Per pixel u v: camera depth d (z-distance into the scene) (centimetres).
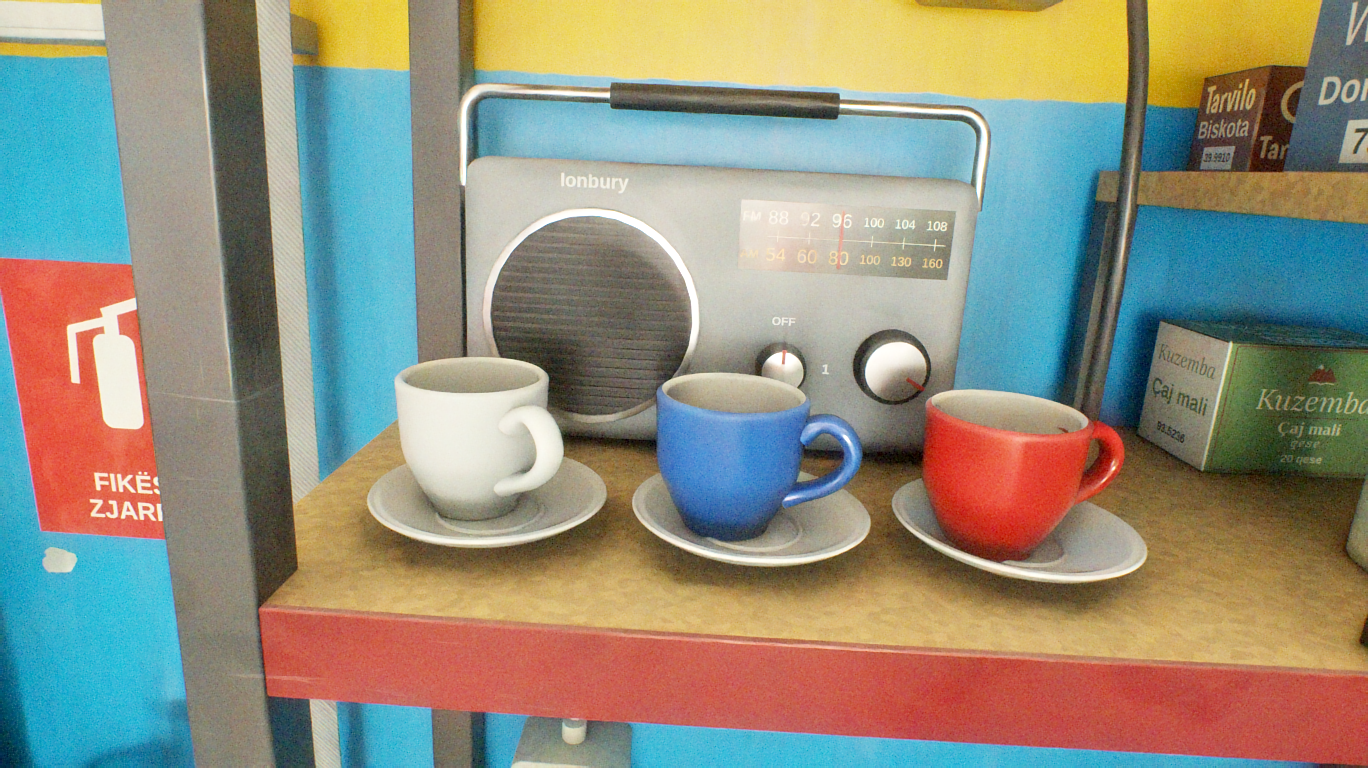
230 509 25.5
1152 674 25.8
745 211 39.3
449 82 45.3
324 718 55.6
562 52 48.5
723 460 29.5
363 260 52.2
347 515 33.7
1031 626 27.7
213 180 22.9
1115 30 47.0
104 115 50.4
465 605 27.4
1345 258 49.8
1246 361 42.2
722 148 49.6
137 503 56.9
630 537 33.1
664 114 49.2
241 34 23.7
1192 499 39.9
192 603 26.5
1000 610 28.7
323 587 28.0
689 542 29.4
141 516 57.1
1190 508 38.8
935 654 25.9
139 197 23.1
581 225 39.6
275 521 27.3
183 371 24.4
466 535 30.5
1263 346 42.0
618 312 40.7
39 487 56.8
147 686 61.2
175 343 24.2
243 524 25.6
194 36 21.9
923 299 40.1
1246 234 49.6
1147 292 50.8
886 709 26.5
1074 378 49.6
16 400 55.6
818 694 26.4
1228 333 44.1
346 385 54.4
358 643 26.6
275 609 26.4
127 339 53.8
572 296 40.5
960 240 39.3
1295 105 40.1
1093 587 30.7
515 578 29.3
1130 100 29.2
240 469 25.2
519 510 33.6
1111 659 25.9
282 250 47.3
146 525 57.3
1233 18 46.6
